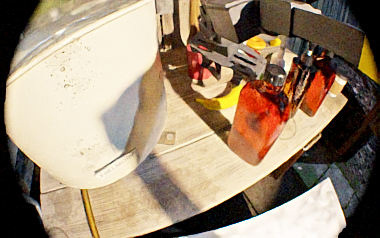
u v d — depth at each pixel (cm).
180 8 60.4
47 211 23.1
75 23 30.0
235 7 11.4
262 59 27.1
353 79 95.0
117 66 16.0
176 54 64.8
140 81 20.6
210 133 40.0
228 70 57.1
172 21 63.3
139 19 16.4
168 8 23.4
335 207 27.3
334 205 27.8
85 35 11.1
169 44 70.5
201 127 40.9
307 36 8.2
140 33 17.6
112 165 21.0
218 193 30.1
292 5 8.1
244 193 103.2
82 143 16.6
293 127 40.3
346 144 90.2
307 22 7.7
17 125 10.2
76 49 11.1
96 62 13.5
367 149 110.5
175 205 28.6
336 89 45.2
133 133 22.8
